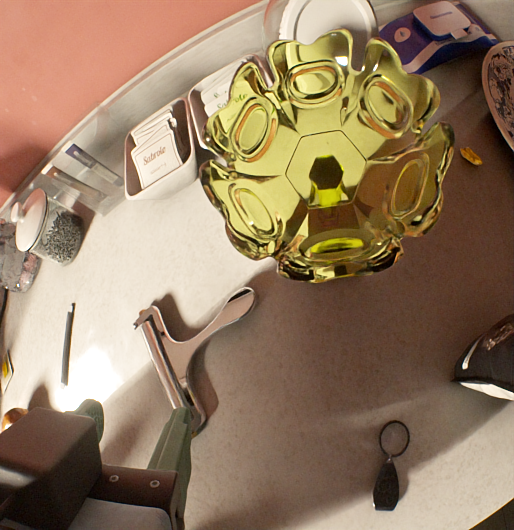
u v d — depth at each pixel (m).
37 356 0.340
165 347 0.282
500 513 0.773
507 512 0.764
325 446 0.242
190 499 0.251
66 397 0.311
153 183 0.285
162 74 0.341
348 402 0.248
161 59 0.336
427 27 0.284
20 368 0.344
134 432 0.281
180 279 0.313
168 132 0.284
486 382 0.174
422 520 0.204
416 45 0.295
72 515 0.056
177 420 0.150
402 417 0.234
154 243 0.333
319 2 0.202
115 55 0.297
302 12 0.206
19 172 0.342
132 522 0.064
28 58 0.227
